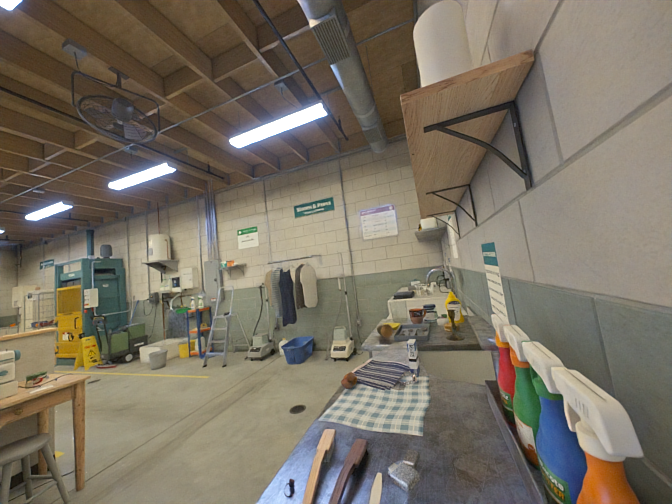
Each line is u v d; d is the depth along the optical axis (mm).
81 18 1987
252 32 2156
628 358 311
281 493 437
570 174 368
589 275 361
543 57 389
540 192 466
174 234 5576
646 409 295
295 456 523
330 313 4177
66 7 1902
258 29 2217
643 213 258
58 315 5575
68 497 1636
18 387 1759
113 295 5798
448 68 522
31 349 1981
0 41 1983
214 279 4922
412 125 554
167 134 3239
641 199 257
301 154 4194
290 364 3723
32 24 1987
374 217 3995
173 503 1521
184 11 2028
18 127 2827
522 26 436
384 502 396
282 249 4571
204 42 2303
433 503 385
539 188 467
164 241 5313
